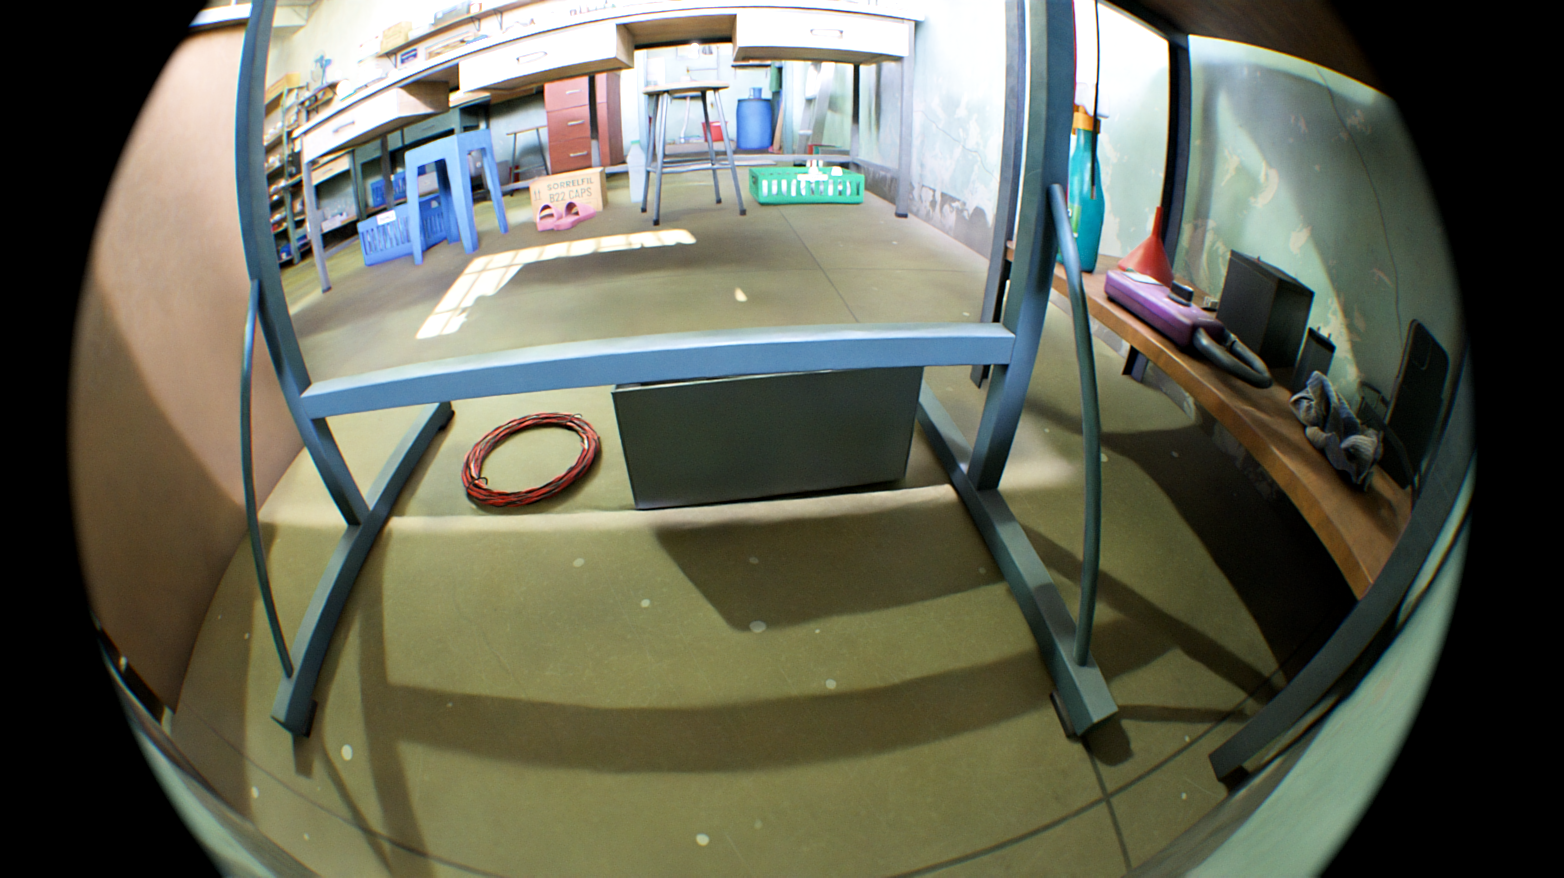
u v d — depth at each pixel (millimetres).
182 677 152
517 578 388
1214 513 421
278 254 2697
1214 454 513
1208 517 417
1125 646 312
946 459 492
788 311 860
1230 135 369
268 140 2126
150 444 181
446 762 239
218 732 144
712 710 302
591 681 315
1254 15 144
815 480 472
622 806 238
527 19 2526
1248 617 296
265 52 118
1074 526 430
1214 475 476
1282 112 244
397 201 2716
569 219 1609
